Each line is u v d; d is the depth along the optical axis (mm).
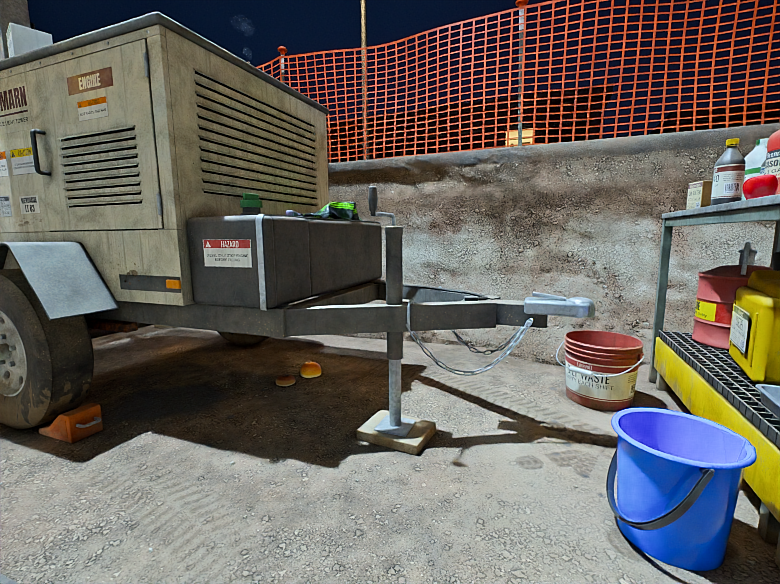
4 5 2178
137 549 929
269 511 1052
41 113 1470
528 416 1584
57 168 1480
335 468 1244
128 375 2102
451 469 1231
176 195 1292
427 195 2999
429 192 2990
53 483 1182
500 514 1032
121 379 2045
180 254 1316
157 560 896
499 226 2825
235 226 1242
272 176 1735
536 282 2628
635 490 907
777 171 1176
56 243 1415
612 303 2419
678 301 2302
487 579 838
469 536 958
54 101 1433
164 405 1721
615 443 1374
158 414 1634
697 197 1539
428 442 1393
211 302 1328
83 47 1345
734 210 1148
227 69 1469
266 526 998
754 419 1008
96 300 1403
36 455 1334
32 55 1428
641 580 833
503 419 1562
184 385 1953
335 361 2299
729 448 923
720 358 1462
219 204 1463
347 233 1696
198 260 1321
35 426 1541
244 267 1251
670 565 870
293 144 1866
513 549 918
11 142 1571
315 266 1471
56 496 1121
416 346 2593
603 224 2579
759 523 956
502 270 2729
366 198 3147
